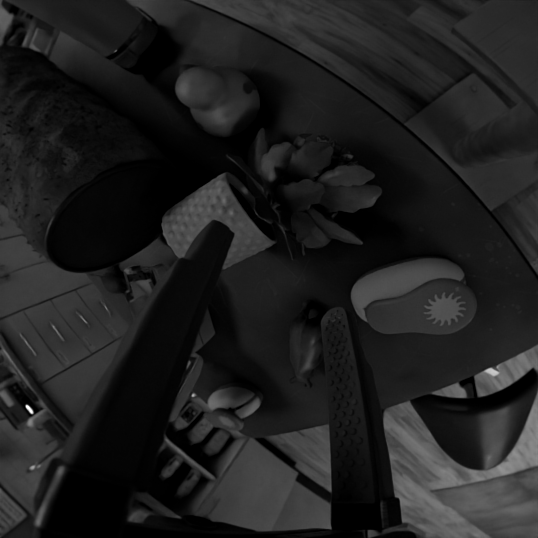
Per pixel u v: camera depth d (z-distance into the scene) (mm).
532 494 889
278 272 316
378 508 55
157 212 301
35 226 190
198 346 360
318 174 196
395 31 620
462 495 1143
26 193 181
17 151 178
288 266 307
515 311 207
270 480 1442
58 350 1267
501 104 568
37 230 193
